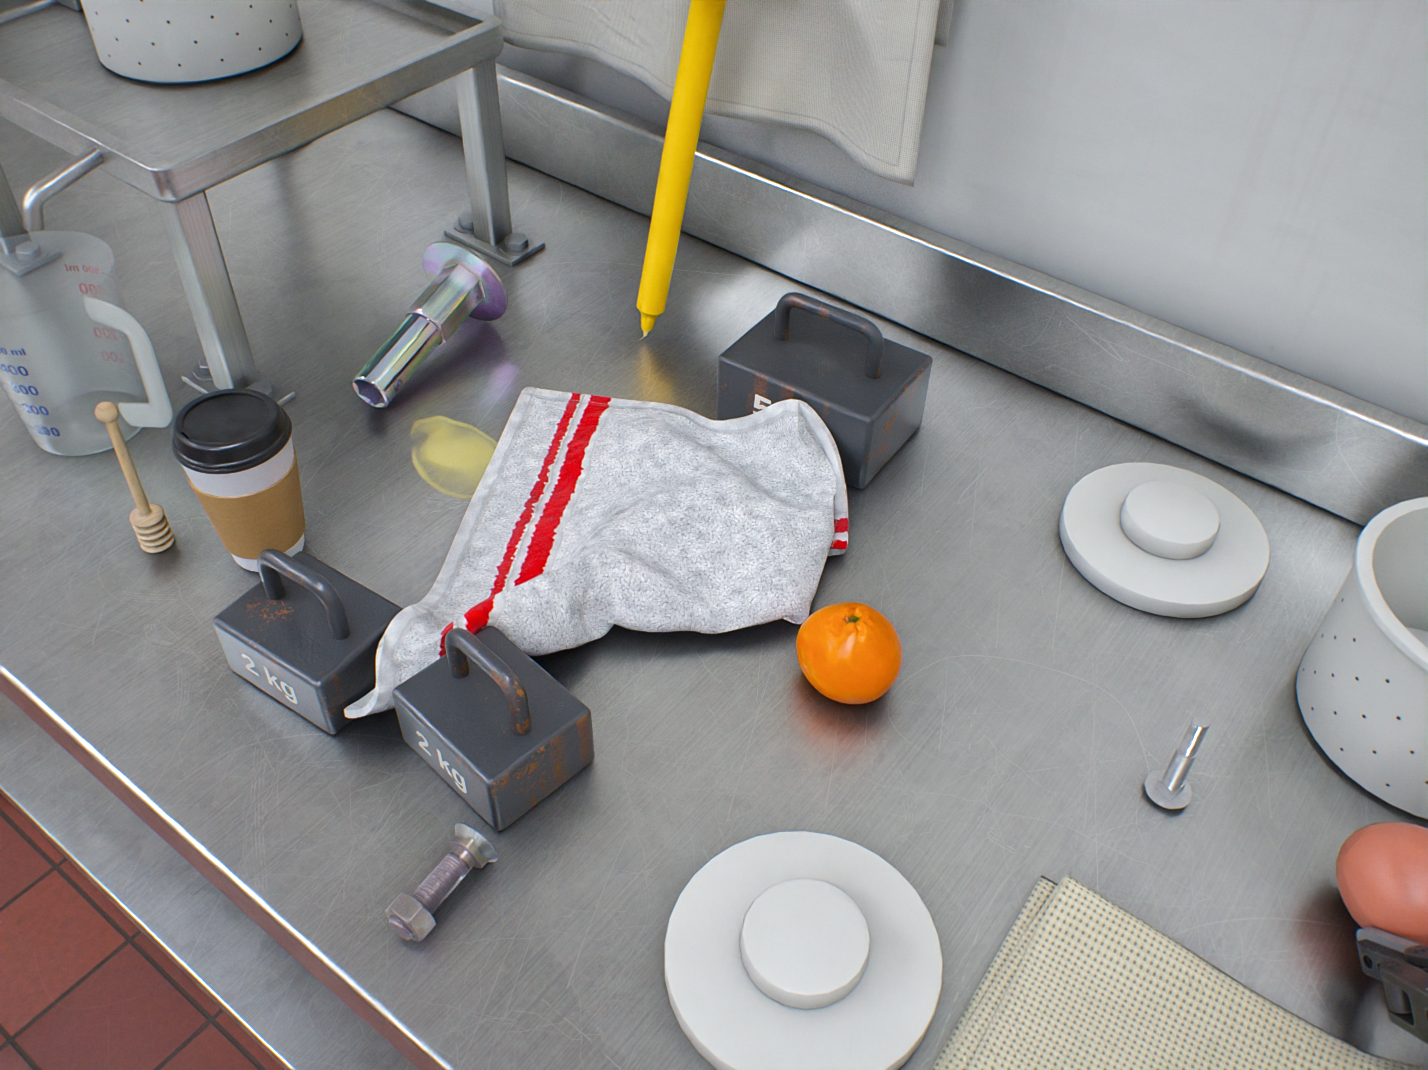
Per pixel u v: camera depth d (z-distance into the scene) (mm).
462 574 756
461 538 782
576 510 798
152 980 1419
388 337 886
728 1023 553
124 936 1456
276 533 738
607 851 630
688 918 590
